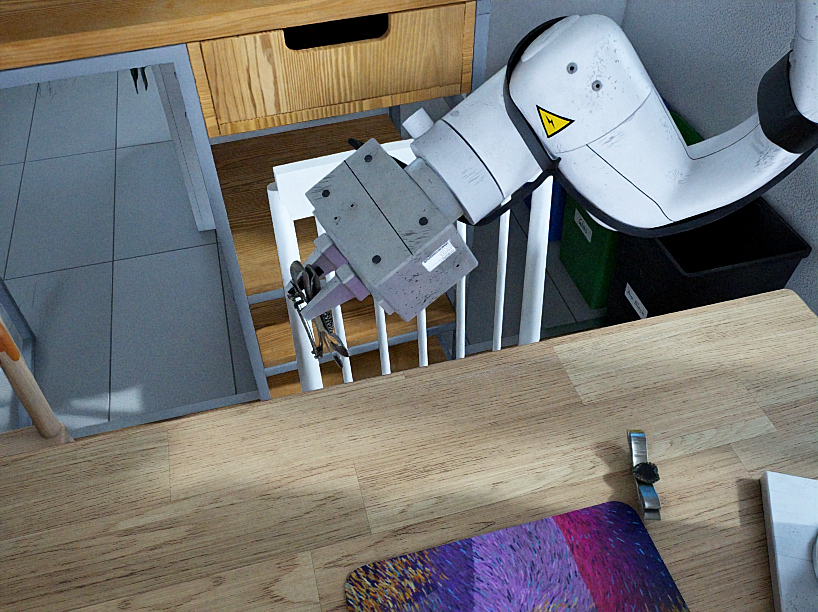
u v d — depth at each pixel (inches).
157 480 29.77
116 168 95.13
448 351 71.36
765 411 31.92
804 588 25.70
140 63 39.01
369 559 27.34
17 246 84.40
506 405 32.26
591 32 15.97
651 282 61.98
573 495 29.14
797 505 27.94
